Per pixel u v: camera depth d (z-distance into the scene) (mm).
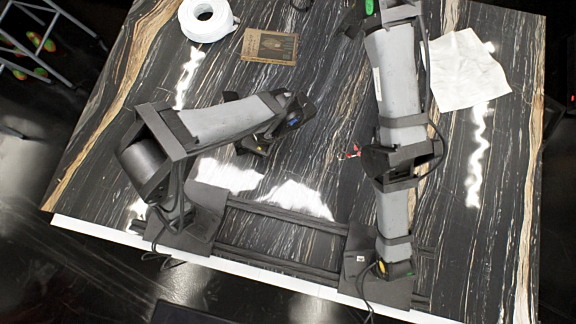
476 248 758
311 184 798
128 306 1513
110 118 844
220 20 864
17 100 1804
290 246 756
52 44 1841
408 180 484
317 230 767
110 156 815
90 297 1523
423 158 465
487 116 852
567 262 1581
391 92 397
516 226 773
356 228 734
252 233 764
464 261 749
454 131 840
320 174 805
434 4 951
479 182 802
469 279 739
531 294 730
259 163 812
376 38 385
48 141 1738
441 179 804
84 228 768
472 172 809
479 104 862
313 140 830
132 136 361
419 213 780
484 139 834
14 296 1522
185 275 1553
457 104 852
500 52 907
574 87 1759
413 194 793
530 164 816
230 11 886
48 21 1951
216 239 760
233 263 748
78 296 1524
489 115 853
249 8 943
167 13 936
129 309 1510
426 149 412
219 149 822
